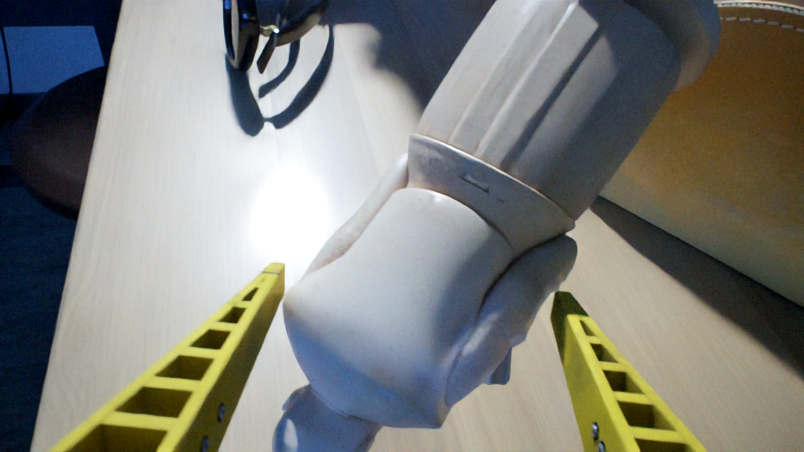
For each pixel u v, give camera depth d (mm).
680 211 288
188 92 347
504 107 160
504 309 153
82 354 224
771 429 228
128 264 255
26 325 1089
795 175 252
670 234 300
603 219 303
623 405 120
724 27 250
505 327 153
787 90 242
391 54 399
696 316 264
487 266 154
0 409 977
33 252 1208
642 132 171
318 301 155
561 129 156
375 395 144
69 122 732
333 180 305
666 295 271
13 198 1307
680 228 293
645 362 244
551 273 159
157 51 375
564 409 226
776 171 256
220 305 245
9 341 1064
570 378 143
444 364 147
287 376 225
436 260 152
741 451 221
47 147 696
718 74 256
